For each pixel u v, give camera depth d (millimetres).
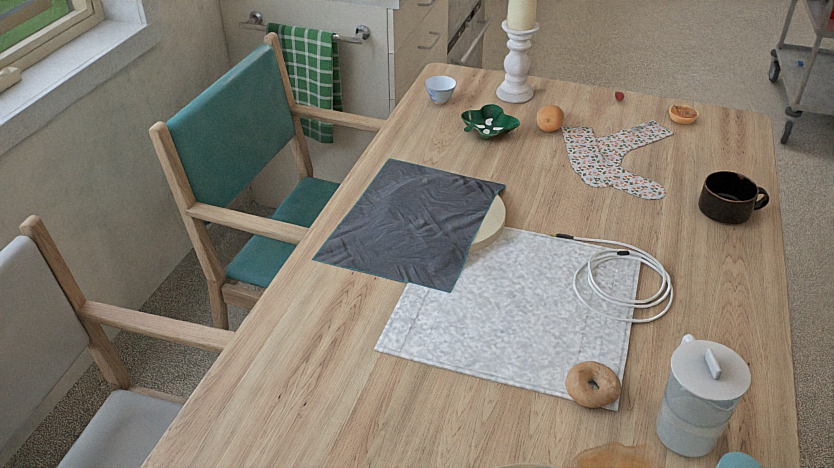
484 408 1163
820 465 1928
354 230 1511
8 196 1669
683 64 3785
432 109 1901
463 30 3077
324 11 2230
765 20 4247
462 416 1151
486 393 1186
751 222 1531
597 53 3881
